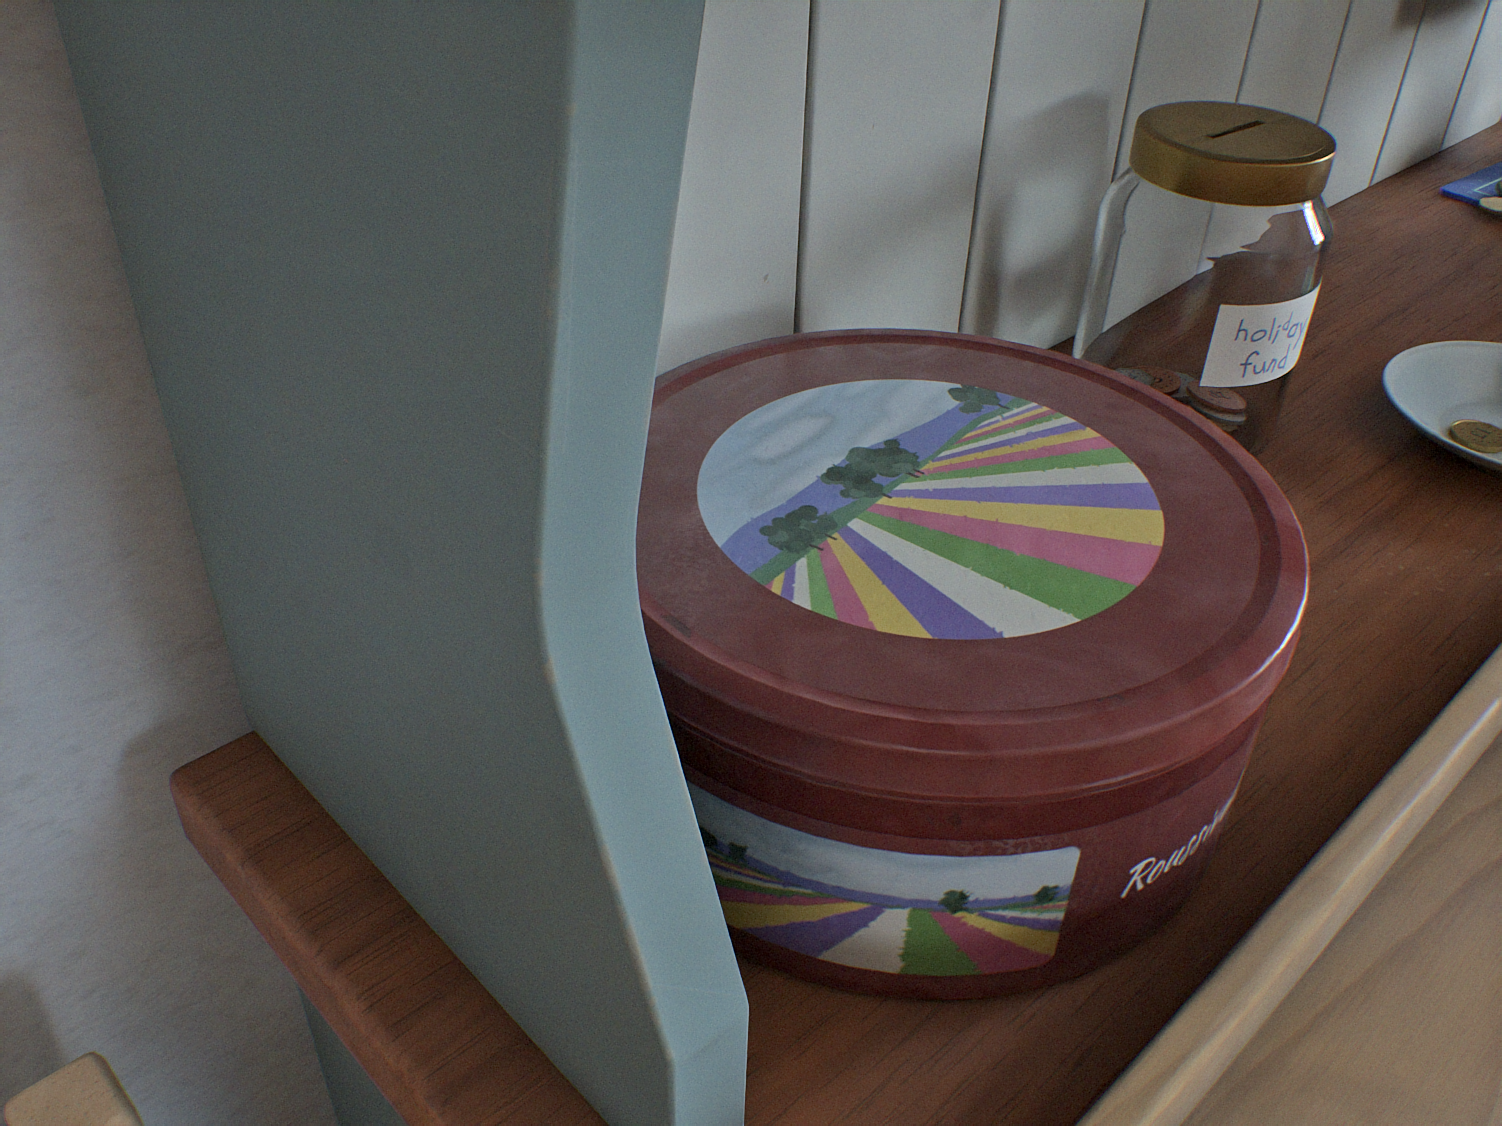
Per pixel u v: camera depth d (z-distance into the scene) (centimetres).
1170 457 37.1
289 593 31.7
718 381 40.0
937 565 32.7
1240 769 33.1
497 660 24.0
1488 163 84.5
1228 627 31.0
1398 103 77.3
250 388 28.0
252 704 38.7
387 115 19.1
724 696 28.8
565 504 20.9
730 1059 27.5
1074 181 56.6
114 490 36.4
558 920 27.0
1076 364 41.4
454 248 19.2
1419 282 69.1
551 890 26.6
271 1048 51.5
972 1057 31.7
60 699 38.2
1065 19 50.9
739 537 33.5
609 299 18.6
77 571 36.7
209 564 36.1
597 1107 30.0
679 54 16.6
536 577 21.6
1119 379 40.7
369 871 35.8
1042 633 30.7
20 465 34.3
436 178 18.8
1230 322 48.9
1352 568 48.3
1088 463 36.8
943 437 37.7
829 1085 31.0
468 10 16.5
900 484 35.6
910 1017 32.6
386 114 19.1
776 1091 30.9
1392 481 53.2
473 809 28.1
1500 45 84.7
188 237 27.2
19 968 41.4
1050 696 28.9
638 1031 26.2
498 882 28.8
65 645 37.5
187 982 46.8
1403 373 57.0
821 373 40.6
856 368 40.9
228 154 23.9
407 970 33.3
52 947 42.0
